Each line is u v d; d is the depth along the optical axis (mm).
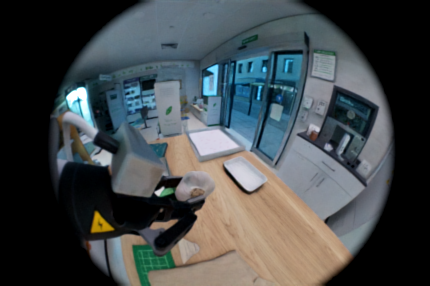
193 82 4208
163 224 224
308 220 227
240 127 3348
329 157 599
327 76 533
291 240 182
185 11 455
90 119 1150
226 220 265
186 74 3805
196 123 3418
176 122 739
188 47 2066
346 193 406
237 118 4291
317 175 730
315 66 598
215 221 260
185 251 110
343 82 390
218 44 1961
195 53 2680
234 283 86
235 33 1277
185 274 101
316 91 757
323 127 785
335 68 384
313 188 772
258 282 83
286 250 157
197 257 157
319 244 130
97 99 2009
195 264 133
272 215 273
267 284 71
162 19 509
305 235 182
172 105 648
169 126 728
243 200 330
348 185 399
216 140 652
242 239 211
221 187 376
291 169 1038
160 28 766
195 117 4054
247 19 699
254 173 438
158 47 1617
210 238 212
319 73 604
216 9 485
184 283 76
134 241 143
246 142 2479
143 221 53
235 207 306
